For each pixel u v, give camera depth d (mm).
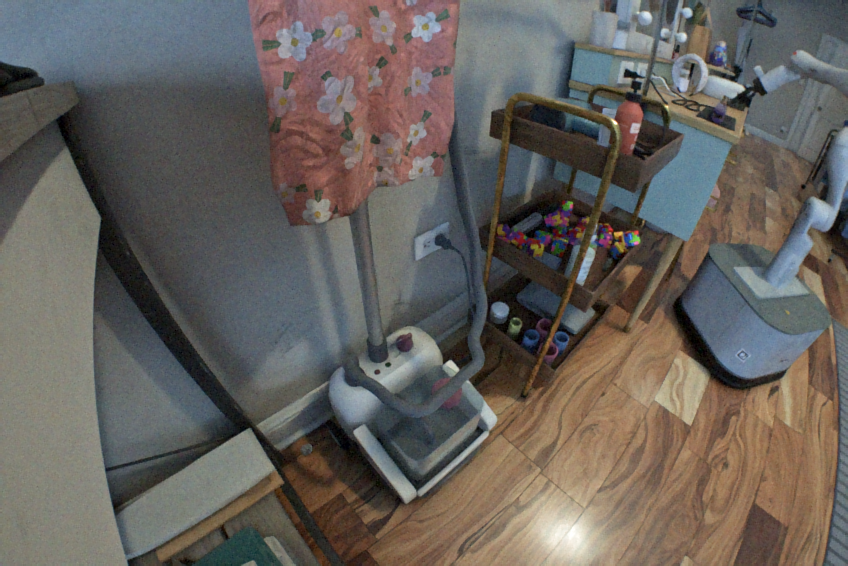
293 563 439
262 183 480
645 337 1088
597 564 579
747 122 4296
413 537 660
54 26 193
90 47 233
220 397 541
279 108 288
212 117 379
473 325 591
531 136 579
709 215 1800
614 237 833
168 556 443
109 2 221
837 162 562
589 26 817
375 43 310
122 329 417
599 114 452
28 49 184
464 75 629
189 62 322
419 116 408
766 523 545
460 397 660
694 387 914
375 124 373
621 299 1237
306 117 303
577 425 862
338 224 622
